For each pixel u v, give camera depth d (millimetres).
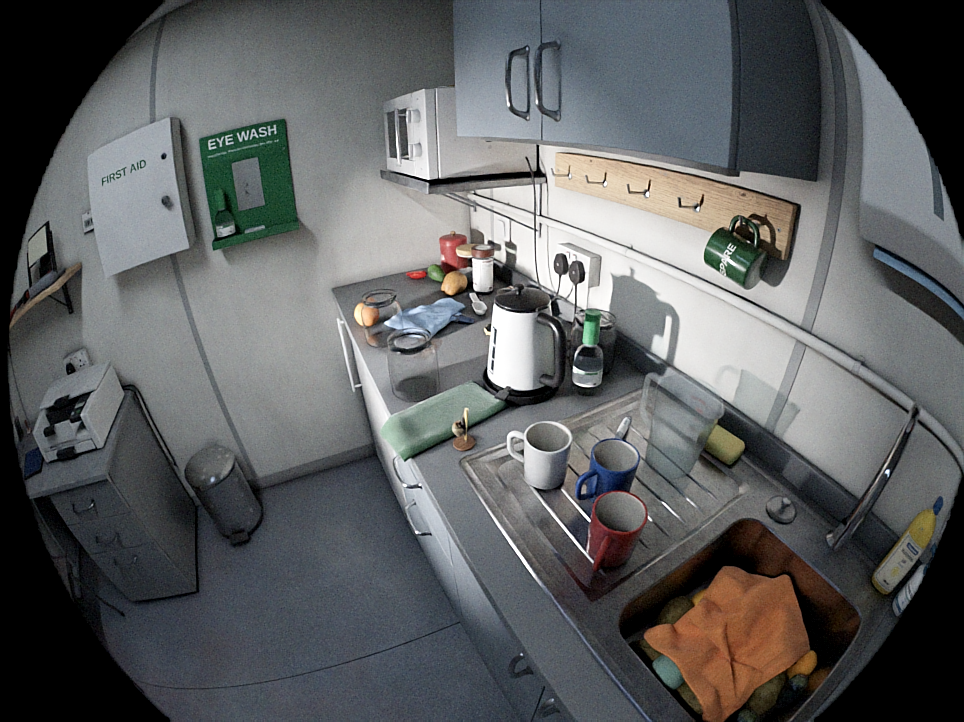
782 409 695
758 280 646
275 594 1357
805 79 397
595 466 654
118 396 1171
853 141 416
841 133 430
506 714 1013
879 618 353
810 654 431
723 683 419
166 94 931
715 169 458
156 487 1287
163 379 1386
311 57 1140
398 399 962
